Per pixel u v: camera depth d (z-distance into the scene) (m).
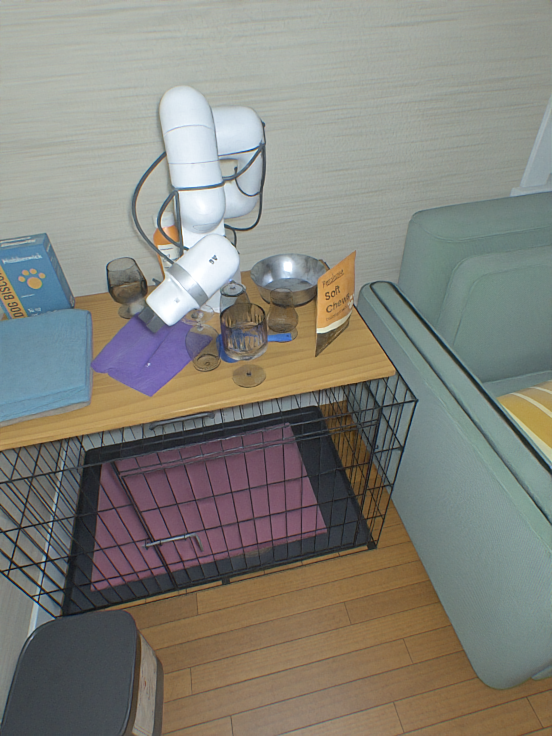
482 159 1.147
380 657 1.029
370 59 0.938
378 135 1.049
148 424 1.533
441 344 0.981
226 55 0.879
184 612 1.129
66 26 0.799
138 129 0.933
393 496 1.223
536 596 0.674
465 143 1.108
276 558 1.210
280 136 1.003
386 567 1.188
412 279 1.127
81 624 0.851
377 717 0.945
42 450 1.248
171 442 1.549
